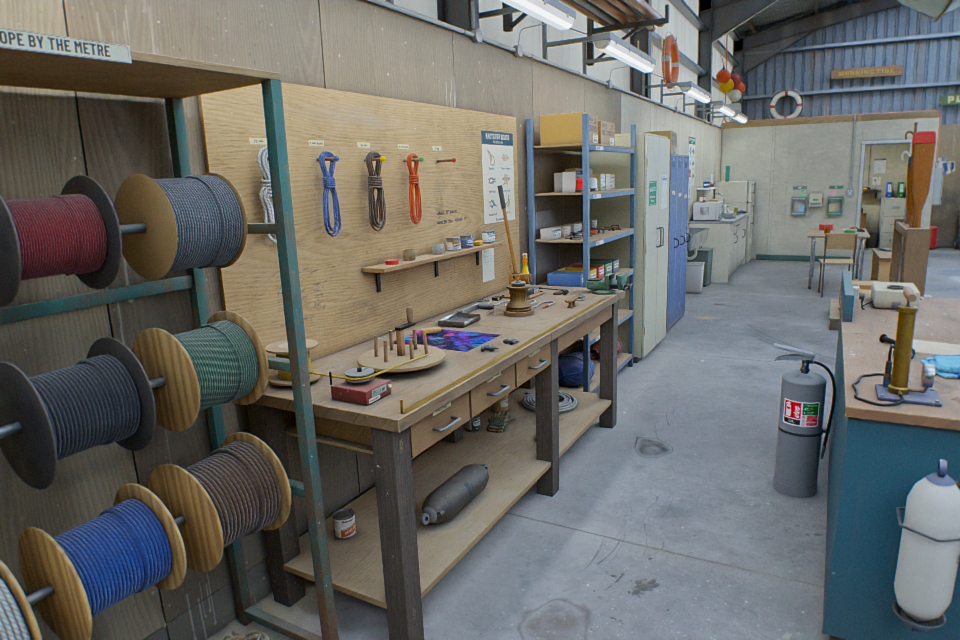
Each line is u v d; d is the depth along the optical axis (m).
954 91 11.819
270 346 2.276
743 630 2.192
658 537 2.805
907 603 1.729
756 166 11.207
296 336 1.854
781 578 2.469
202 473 1.796
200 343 1.728
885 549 1.891
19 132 1.596
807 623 2.204
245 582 2.307
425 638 2.233
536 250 4.533
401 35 2.980
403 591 2.084
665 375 5.084
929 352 2.327
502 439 3.479
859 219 10.559
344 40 2.643
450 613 2.363
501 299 3.770
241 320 1.854
